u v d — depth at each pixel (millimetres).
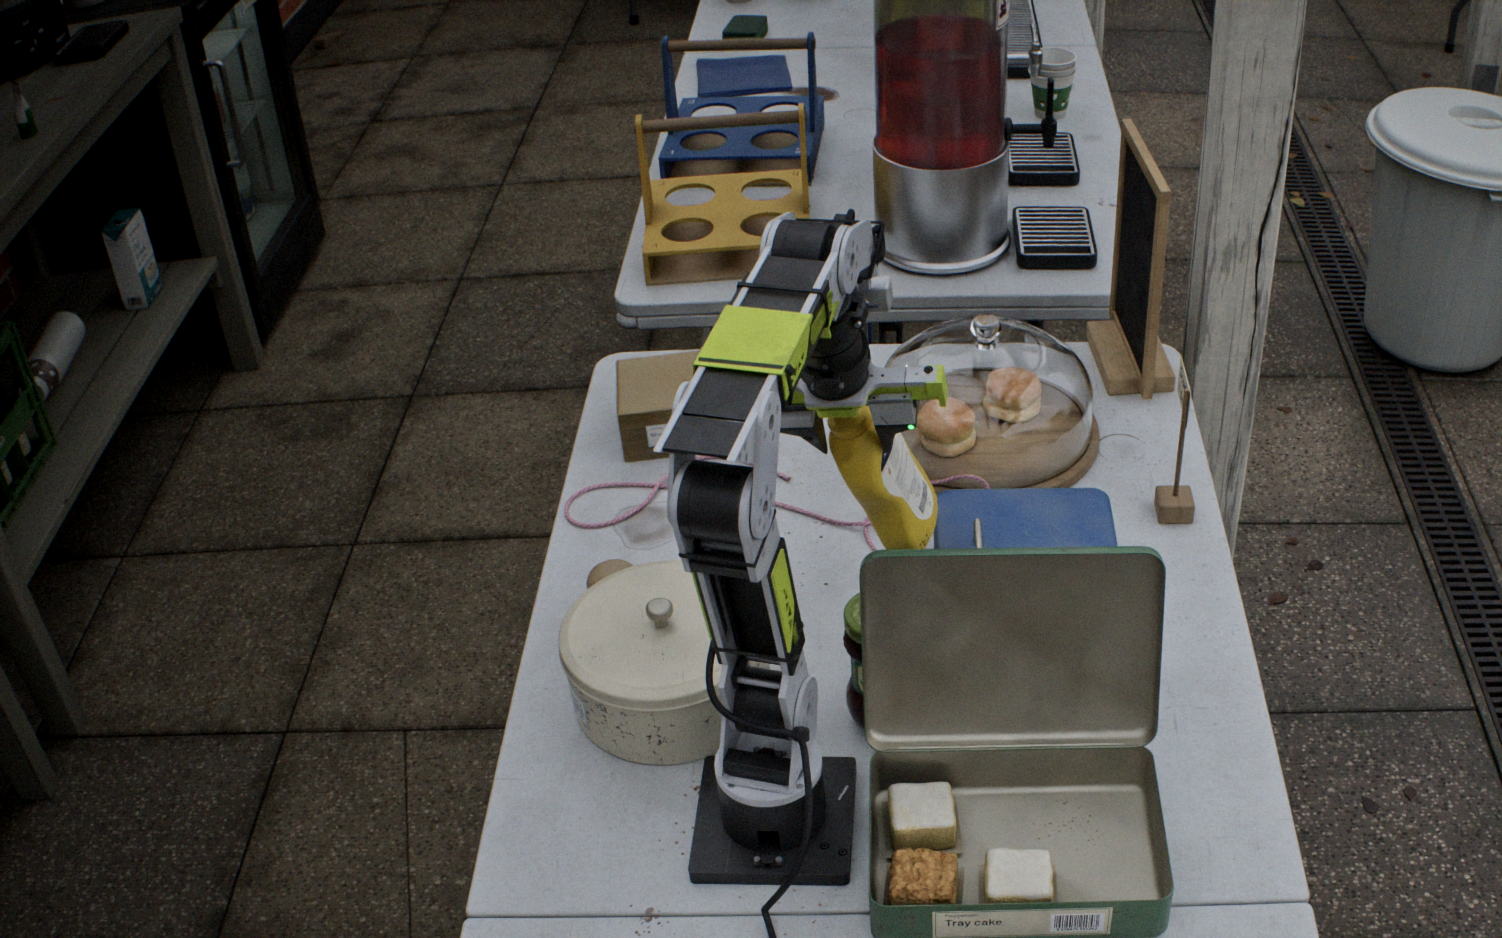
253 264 3323
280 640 2754
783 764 1382
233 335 3322
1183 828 1471
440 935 2302
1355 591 2849
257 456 3155
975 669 1448
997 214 2142
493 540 2946
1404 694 2664
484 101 4406
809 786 1338
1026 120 2541
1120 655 1446
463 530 2969
